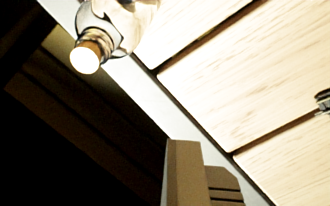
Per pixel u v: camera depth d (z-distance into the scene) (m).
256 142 0.388
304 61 0.333
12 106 1.438
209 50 0.345
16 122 1.472
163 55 0.357
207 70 0.355
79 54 0.249
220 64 0.350
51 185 1.600
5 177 1.631
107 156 0.813
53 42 0.707
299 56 0.332
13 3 1.236
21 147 1.533
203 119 0.381
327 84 0.339
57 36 0.700
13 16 1.258
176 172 0.083
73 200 1.617
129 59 0.365
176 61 0.360
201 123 0.384
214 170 0.095
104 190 1.554
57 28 0.692
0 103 1.442
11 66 1.352
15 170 1.599
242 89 0.357
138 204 1.555
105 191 1.556
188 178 0.081
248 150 0.390
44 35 1.268
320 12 0.311
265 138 0.383
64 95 0.760
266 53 0.336
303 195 0.402
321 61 0.330
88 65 0.252
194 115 0.381
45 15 1.232
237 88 0.358
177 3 0.332
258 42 0.333
